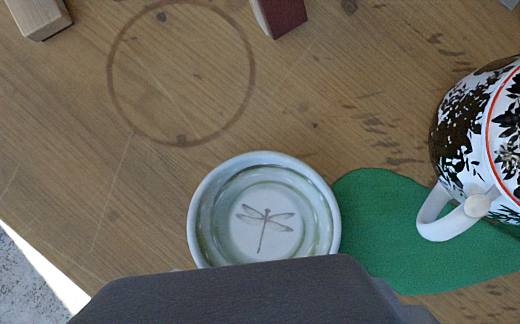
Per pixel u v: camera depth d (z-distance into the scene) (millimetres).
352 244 293
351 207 293
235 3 301
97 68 306
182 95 302
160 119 303
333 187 295
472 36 292
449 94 256
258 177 289
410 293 286
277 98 299
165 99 303
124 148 304
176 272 52
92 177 305
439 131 251
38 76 308
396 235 291
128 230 303
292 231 289
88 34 306
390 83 295
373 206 292
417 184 291
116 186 304
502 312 289
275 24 275
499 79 215
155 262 302
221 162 300
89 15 307
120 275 303
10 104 309
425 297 292
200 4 302
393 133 294
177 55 303
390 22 295
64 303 1226
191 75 302
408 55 294
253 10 282
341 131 296
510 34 291
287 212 289
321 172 297
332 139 297
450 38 293
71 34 307
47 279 1230
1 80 309
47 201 307
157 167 303
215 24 302
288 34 299
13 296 1234
